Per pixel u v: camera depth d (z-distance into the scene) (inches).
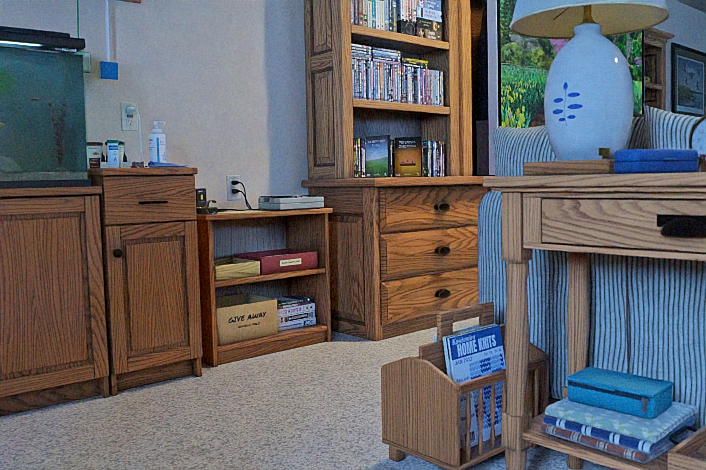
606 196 48.10
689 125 60.38
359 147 122.81
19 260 78.82
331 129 121.46
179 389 90.74
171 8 107.82
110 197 85.84
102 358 86.09
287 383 92.74
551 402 82.09
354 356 106.45
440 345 63.55
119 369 87.68
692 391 58.81
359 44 133.16
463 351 64.20
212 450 69.51
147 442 71.87
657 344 60.96
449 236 126.40
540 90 145.13
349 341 116.57
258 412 81.07
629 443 48.91
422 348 61.92
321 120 123.14
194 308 94.67
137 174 87.77
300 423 77.08
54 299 81.77
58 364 82.45
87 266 84.44
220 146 115.19
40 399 83.27
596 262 65.14
